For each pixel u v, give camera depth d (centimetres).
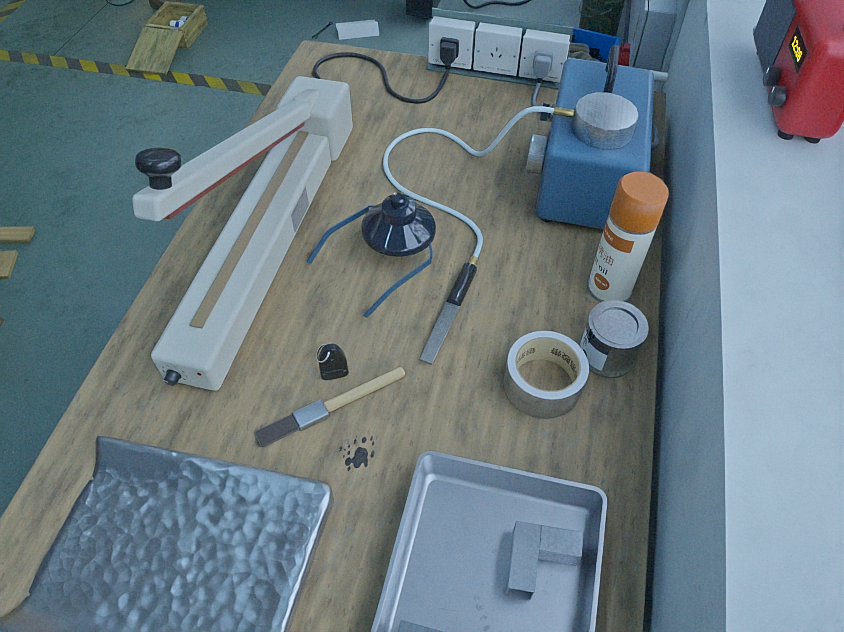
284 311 97.9
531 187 114.3
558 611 73.1
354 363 92.6
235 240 97.3
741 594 56.2
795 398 67.9
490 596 74.0
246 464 83.5
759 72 103.2
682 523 73.1
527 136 122.5
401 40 290.9
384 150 119.8
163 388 89.9
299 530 75.7
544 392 84.3
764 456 63.9
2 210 226.3
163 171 70.2
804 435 65.3
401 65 135.9
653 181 85.8
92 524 78.2
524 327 96.6
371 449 84.9
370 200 112.0
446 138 121.9
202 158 81.5
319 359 87.0
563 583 74.9
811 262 79.2
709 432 70.2
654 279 102.3
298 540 74.9
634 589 74.7
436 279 101.8
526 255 104.9
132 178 236.2
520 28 127.2
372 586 74.8
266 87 269.0
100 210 226.4
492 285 101.2
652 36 145.3
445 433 86.4
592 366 91.4
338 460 83.9
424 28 297.0
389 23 299.4
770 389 68.5
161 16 289.7
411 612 72.9
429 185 114.3
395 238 98.2
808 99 86.3
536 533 74.9
